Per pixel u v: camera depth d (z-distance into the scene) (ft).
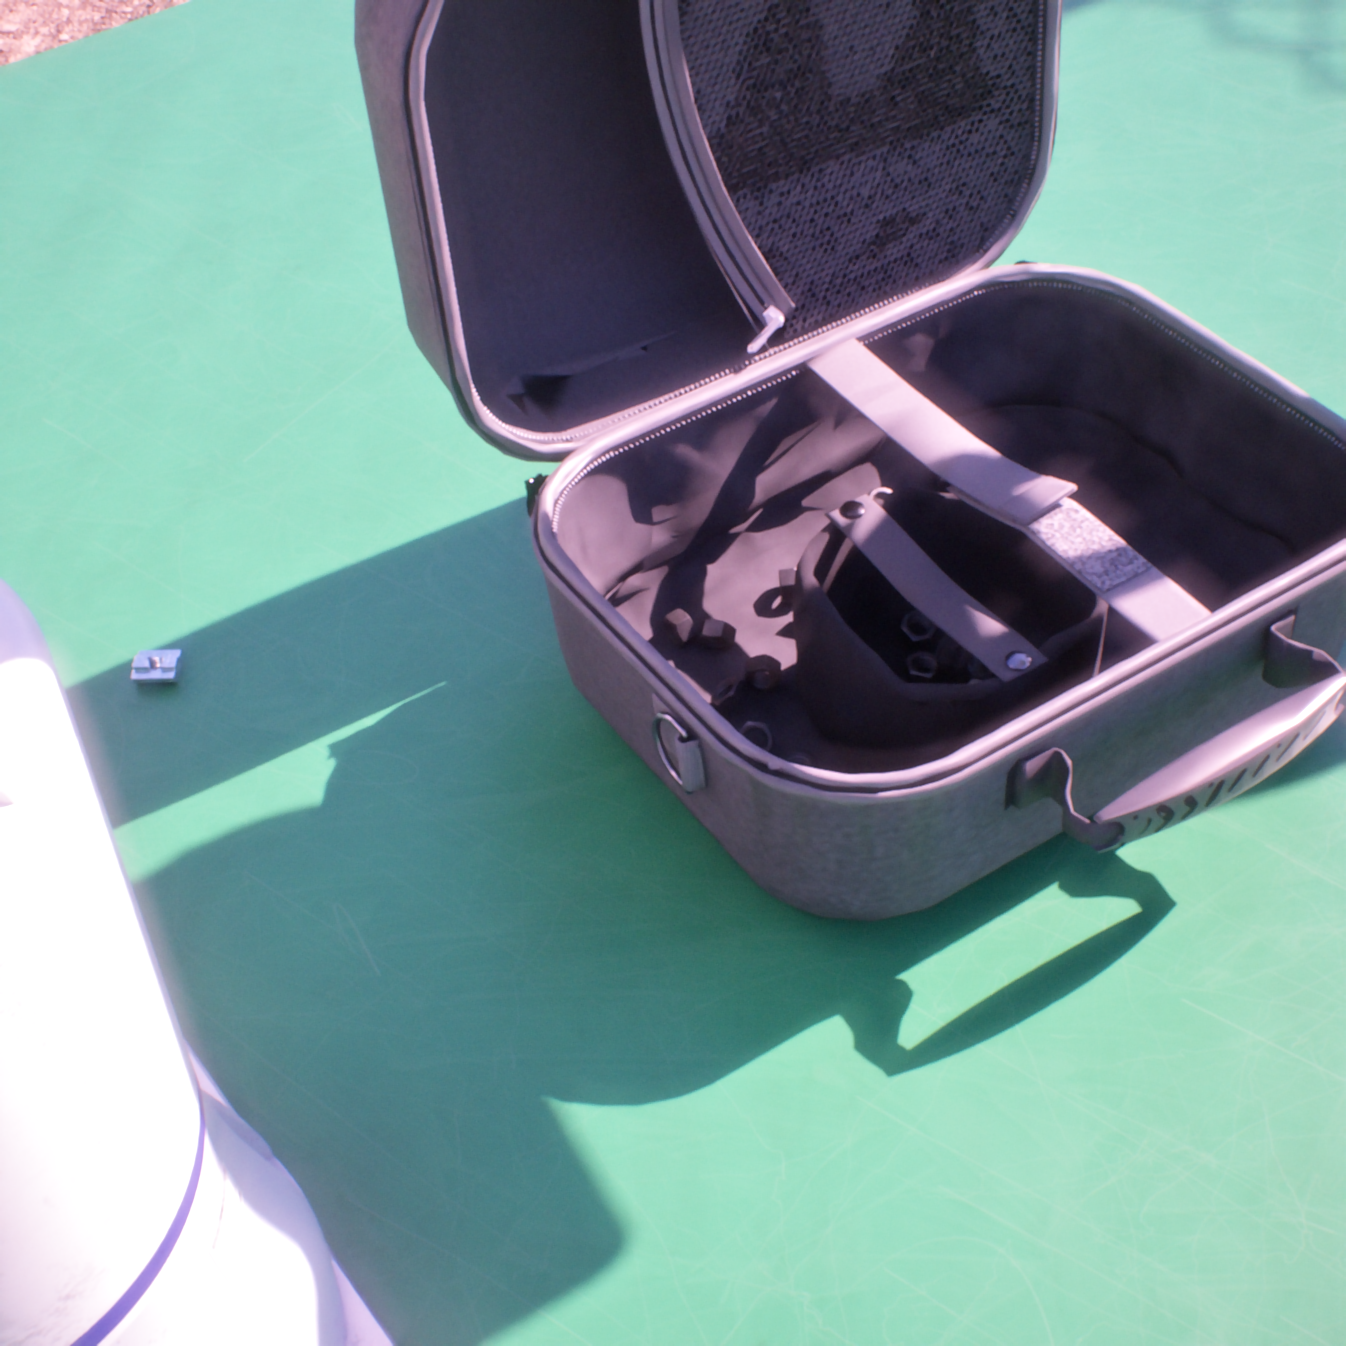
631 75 2.880
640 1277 2.274
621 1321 2.238
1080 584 2.728
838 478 3.082
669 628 2.959
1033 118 3.029
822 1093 2.431
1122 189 3.780
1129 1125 2.379
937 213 3.029
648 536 2.935
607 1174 2.368
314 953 2.618
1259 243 3.634
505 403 2.875
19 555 3.202
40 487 3.320
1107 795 2.615
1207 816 2.704
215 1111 2.115
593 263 2.998
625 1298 2.257
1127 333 3.049
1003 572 2.879
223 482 3.305
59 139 4.106
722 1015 2.518
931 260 3.064
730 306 3.048
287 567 3.150
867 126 2.876
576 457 2.796
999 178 3.054
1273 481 2.907
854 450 3.067
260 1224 2.071
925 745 2.621
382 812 2.783
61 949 1.604
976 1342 2.200
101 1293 1.788
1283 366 3.379
